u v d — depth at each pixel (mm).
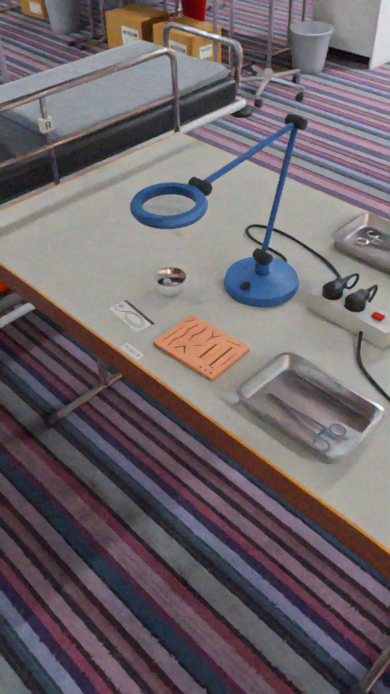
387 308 1277
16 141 1931
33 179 1854
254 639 1529
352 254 1406
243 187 1651
